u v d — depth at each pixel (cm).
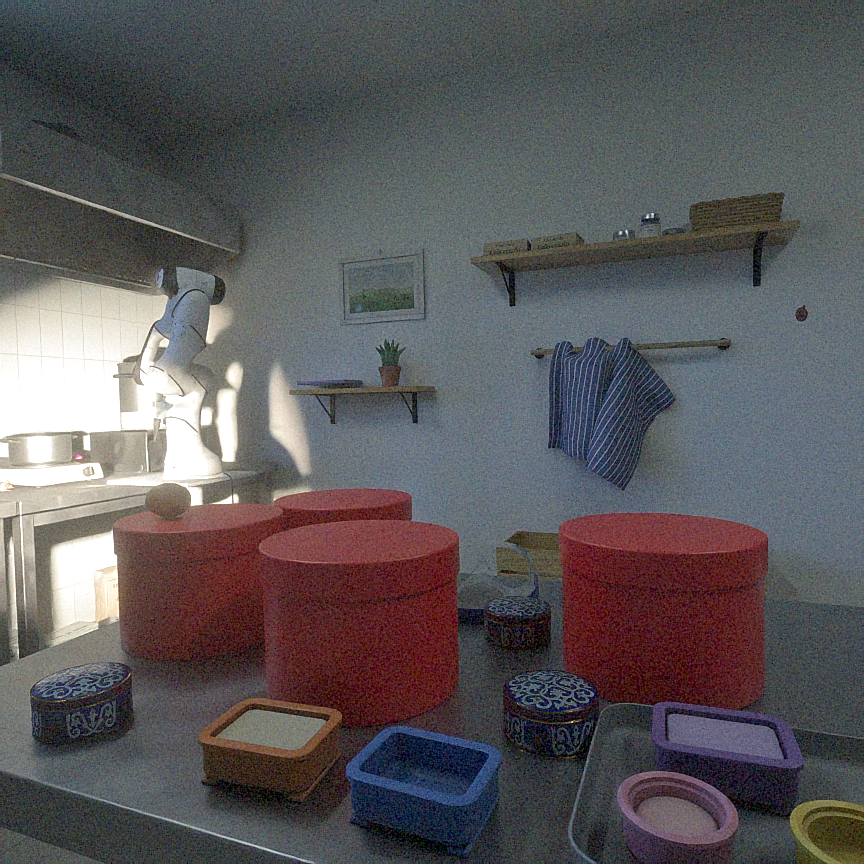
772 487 223.1
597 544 57.5
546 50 244.7
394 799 39.7
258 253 301.3
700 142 226.9
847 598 216.0
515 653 69.1
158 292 311.7
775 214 200.9
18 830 54.3
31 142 199.2
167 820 42.2
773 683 60.5
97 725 53.2
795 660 65.6
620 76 236.1
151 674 65.6
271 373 301.5
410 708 55.2
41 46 234.8
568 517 250.9
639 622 55.4
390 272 274.4
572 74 242.7
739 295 224.3
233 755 44.9
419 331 271.6
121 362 297.1
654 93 231.9
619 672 56.6
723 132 223.9
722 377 227.6
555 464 251.9
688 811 38.2
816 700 56.9
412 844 39.3
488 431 261.8
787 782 40.4
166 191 251.1
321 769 45.9
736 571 54.4
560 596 89.0
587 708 48.9
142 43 234.3
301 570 53.8
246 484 284.0
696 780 39.4
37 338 258.6
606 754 48.2
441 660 57.7
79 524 276.0
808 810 36.5
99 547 285.4
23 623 187.7
